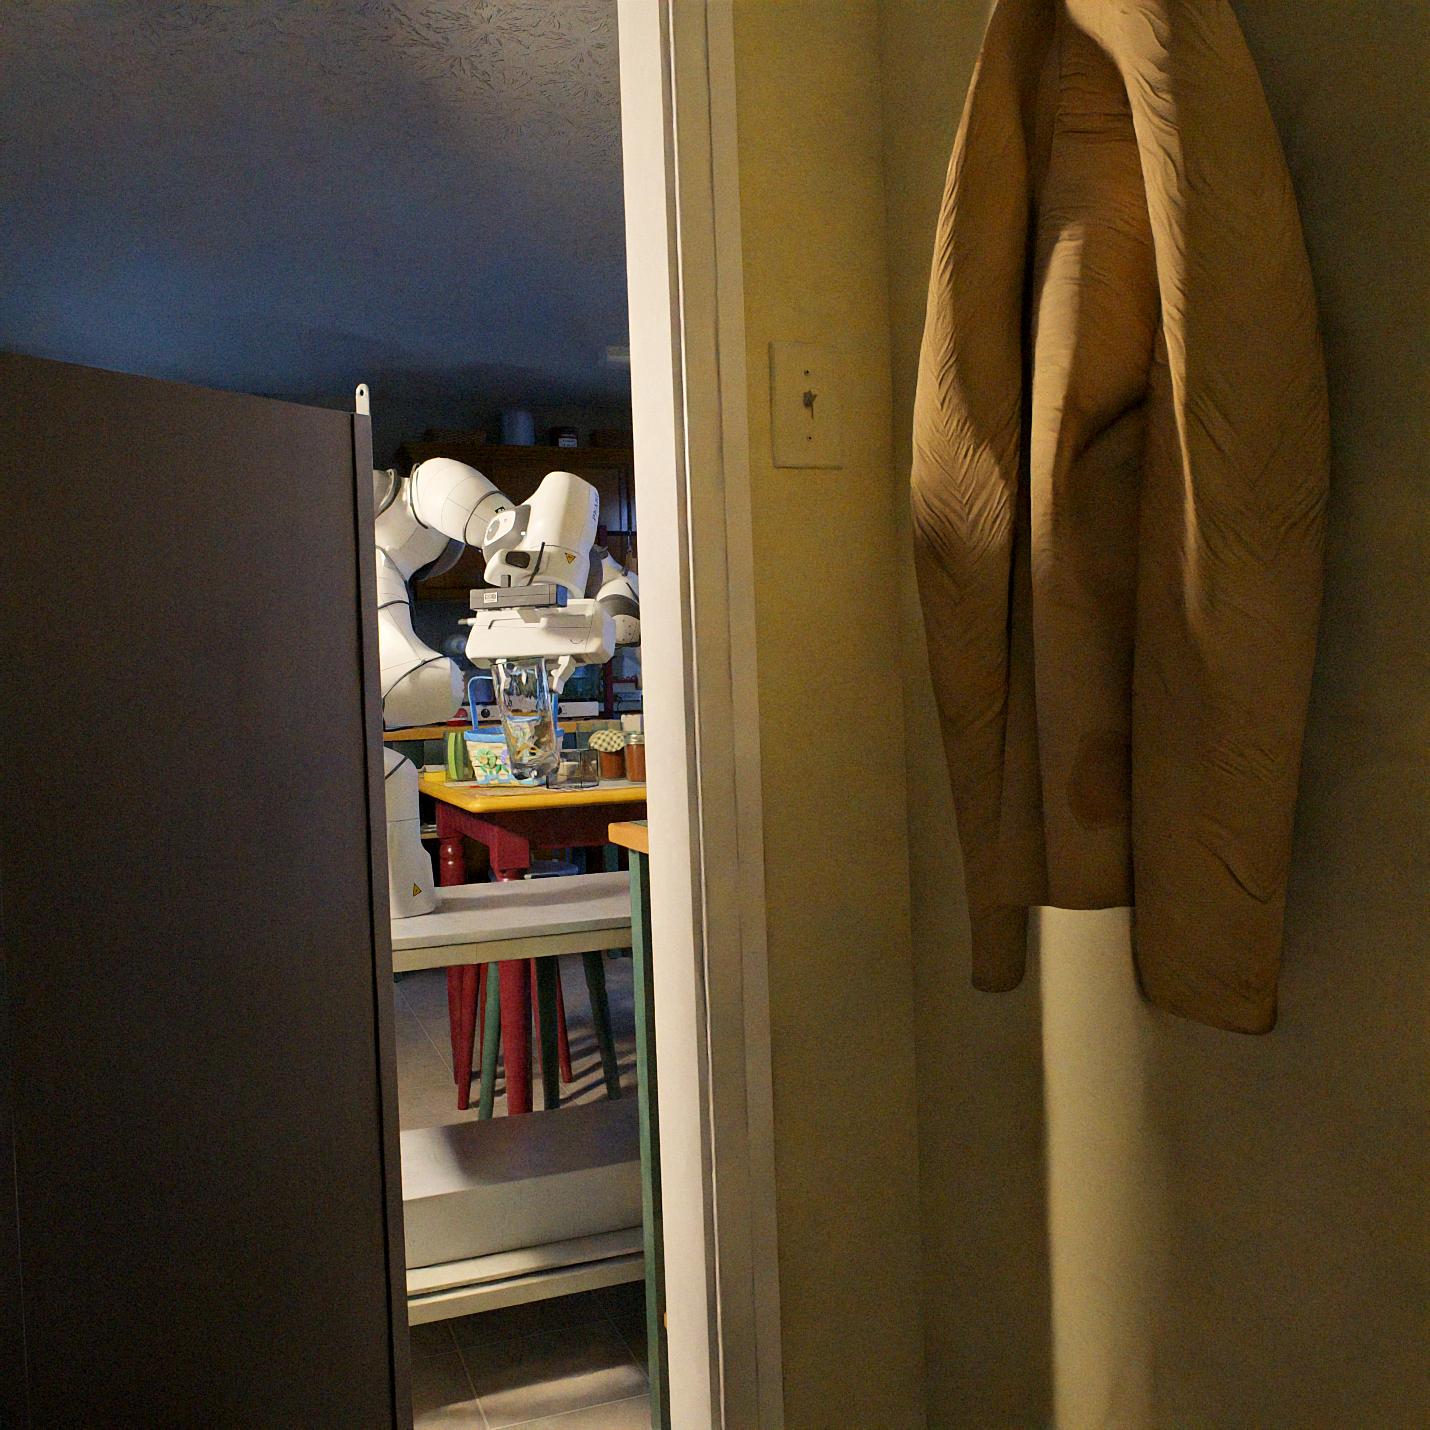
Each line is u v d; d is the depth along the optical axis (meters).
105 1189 0.967
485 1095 2.760
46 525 0.944
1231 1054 0.849
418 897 1.937
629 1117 2.155
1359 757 0.744
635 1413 1.714
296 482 1.116
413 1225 1.834
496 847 2.552
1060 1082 1.028
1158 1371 0.928
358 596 1.166
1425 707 0.701
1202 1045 0.874
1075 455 0.804
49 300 4.810
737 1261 1.169
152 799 1.005
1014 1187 1.094
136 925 0.992
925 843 1.213
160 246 4.303
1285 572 0.706
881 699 1.234
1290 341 0.694
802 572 1.206
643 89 1.205
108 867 0.976
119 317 5.055
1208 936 0.738
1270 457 0.712
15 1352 0.908
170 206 3.965
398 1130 1.184
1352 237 0.733
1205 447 0.694
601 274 4.779
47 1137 0.934
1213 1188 0.869
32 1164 0.925
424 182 3.867
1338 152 0.739
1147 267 0.781
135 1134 0.987
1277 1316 0.818
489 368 6.070
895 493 1.240
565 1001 4.093
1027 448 0.847
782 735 1.199
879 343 1.234
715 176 1.158
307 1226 1.108
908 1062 1.244
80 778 0.960
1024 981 1.070
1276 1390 0.820
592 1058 3.432
